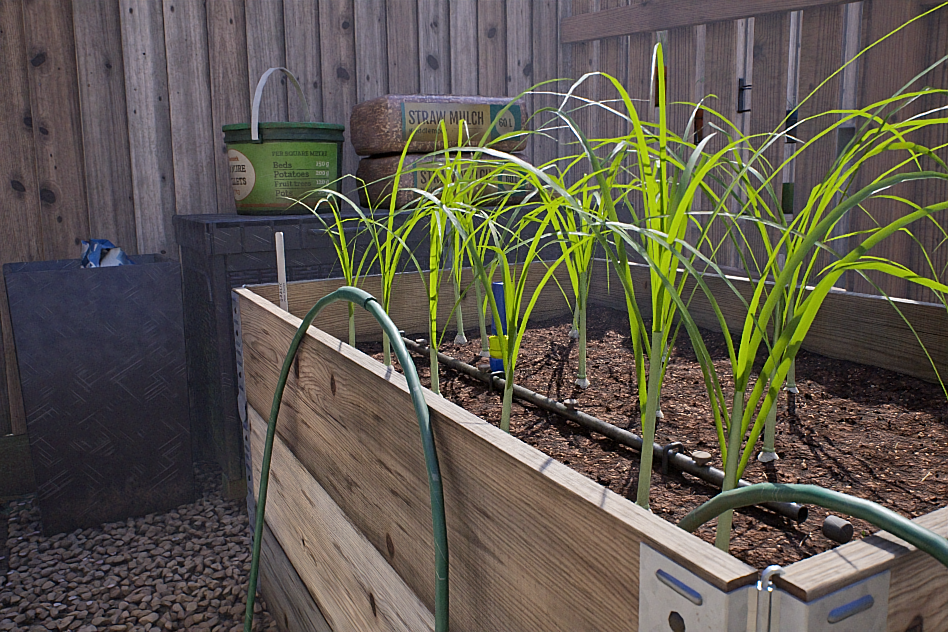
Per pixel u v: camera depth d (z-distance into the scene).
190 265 1.845
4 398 1.832
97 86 1.833
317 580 1.021
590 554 0.443
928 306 1.038
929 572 0.384
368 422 0.769
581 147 2.491
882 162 1.547
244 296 1.257
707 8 1.934
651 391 0.658
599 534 0.433
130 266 1.641
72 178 1.839
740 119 2.953
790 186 2.913
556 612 0.483
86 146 1.834
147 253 1.937
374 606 0.814
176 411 1.739
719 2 1.899
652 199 0.871
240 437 1.688
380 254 1.212
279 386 0.997
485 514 0.558
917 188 1.561
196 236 1.651
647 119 2.214
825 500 0.408
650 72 2.184
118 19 1.843
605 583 0.432
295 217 1.663
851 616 0.354
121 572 1.475
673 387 1.110
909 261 1.591
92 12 1.806
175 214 1.969
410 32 2.220
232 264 1.621
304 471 1.026
